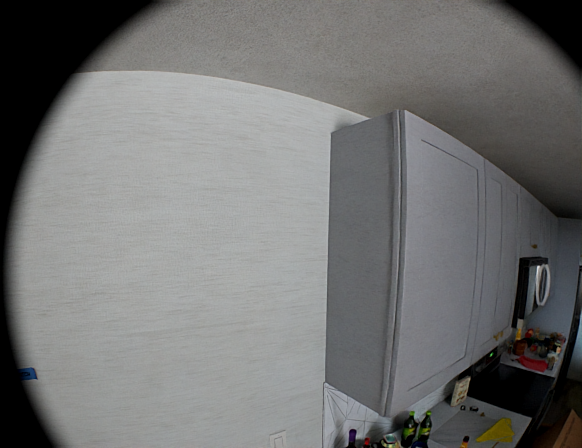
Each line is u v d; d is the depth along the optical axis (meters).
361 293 0.894
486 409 1.560
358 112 1.004
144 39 0.395
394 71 0.666
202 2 0.330
